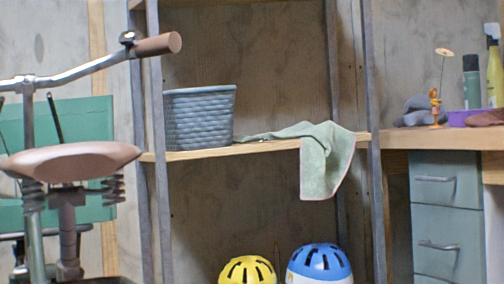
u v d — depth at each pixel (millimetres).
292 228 2890
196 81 2797
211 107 2542
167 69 2771
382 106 2979
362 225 2960
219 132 2558
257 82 2854
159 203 2469
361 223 2959
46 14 2662
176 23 2778
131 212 2740
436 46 3038
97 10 2691
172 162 2776
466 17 3072
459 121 2448
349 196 2946
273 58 2869
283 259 2881
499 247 2351
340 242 2909
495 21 3107
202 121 2539
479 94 2777
